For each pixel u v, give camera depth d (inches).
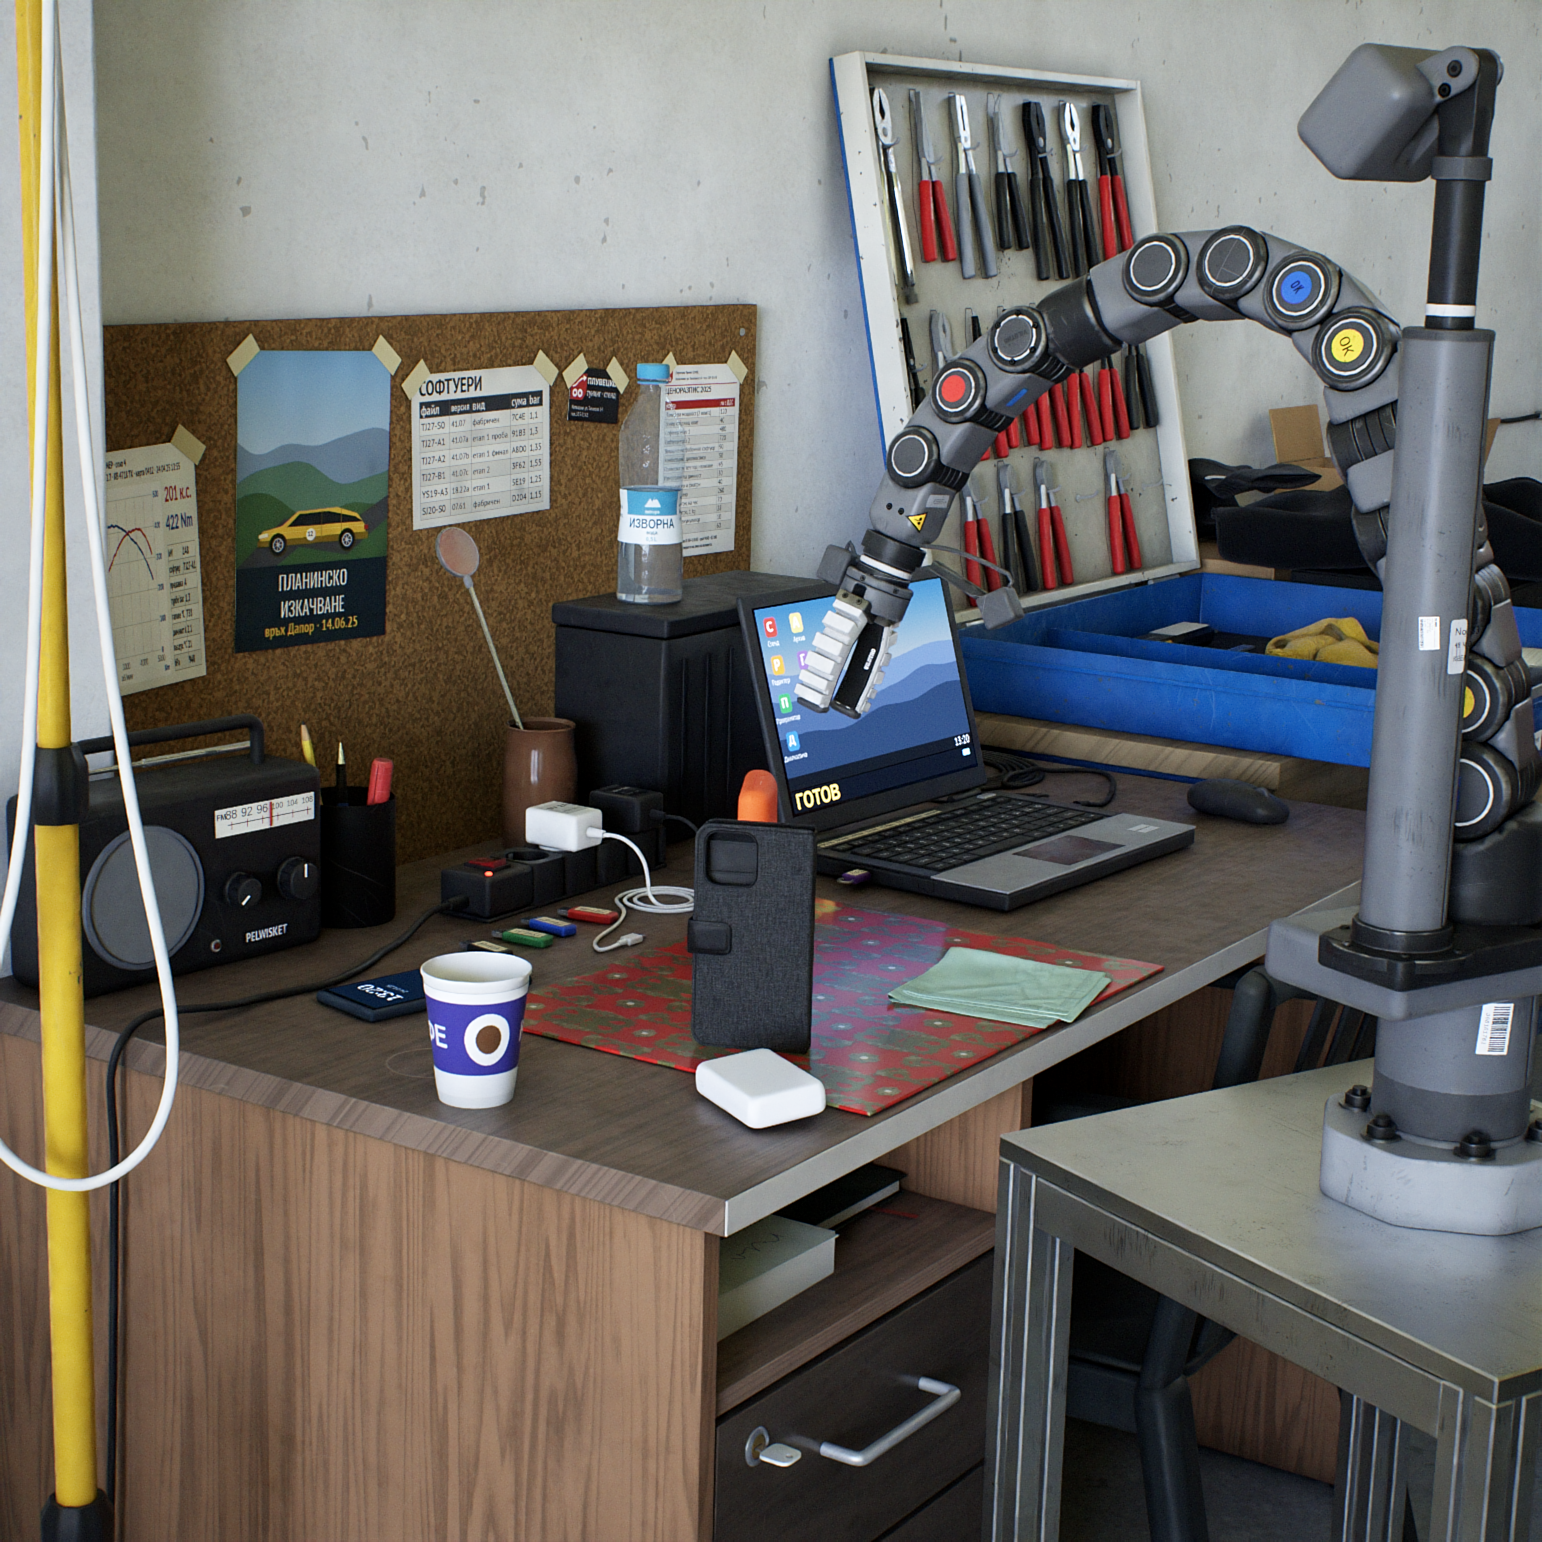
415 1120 71.80
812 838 75.93
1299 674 126.08
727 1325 72.43
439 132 101.67
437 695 105.35
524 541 108.50
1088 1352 88.41
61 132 59.55
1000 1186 72.97
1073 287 72.07
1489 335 61.00
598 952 87.43
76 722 84.04
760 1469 70.99
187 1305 78.32
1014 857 98.07
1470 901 66.15
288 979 83.55
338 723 100.84
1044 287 137.62
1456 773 63.31
